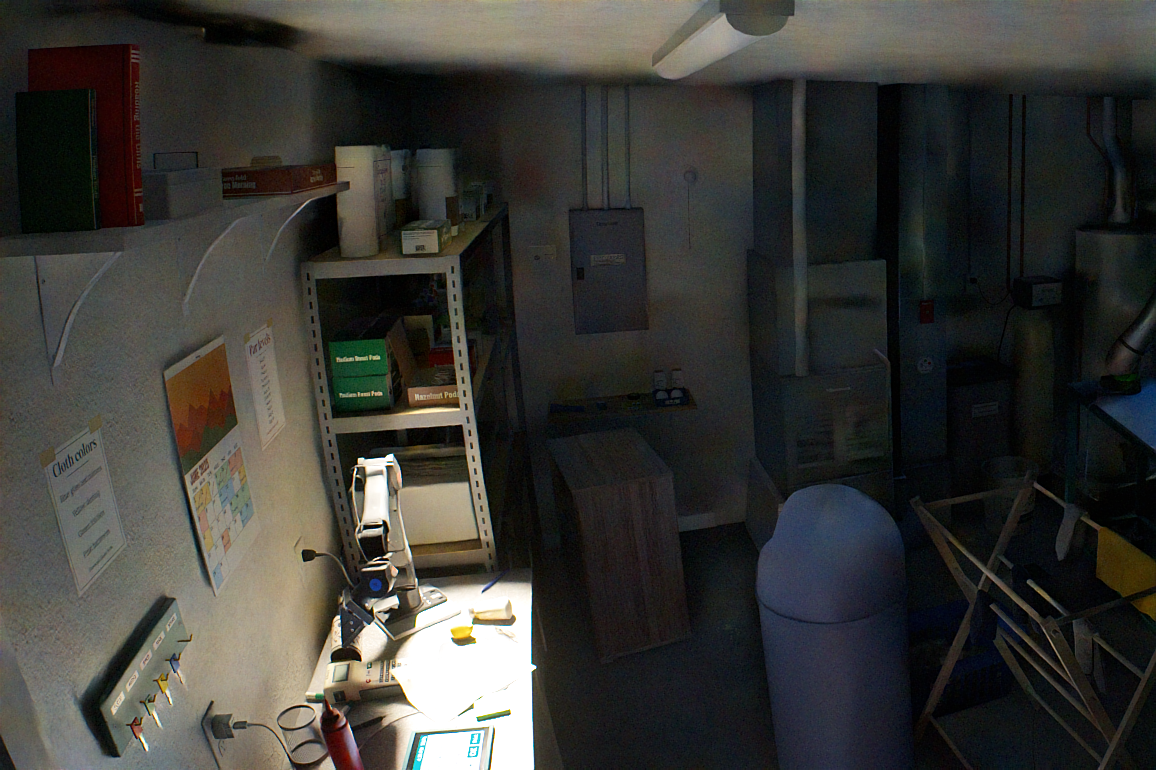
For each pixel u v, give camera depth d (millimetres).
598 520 2868
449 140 3389
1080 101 5140
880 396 3870
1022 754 2583
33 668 529
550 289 3697
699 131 4007
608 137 3779
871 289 3852
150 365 959
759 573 2242
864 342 3858
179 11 1029
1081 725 2745
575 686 2716
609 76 3163
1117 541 2297
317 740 1188
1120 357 3552
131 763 665
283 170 1186
